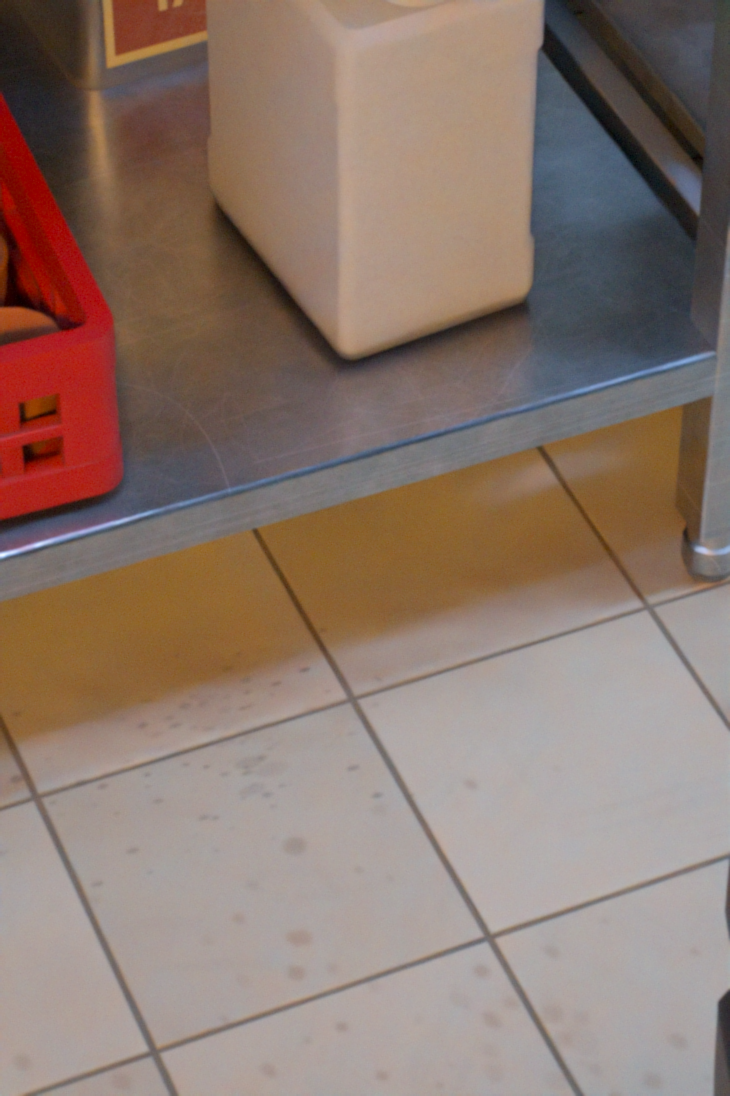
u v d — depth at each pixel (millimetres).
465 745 1959
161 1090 1766
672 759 1955
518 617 2040
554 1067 1784
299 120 1846
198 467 1841
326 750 1953
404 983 1824
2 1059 1779
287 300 1951
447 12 1782
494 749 1957
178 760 1944
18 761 1943
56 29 2105
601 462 2148
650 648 2023
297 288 1929
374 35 1764
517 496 2122
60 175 2036
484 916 1861
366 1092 1769
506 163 1872
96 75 2097
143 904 1861
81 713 1970
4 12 2165
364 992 1819
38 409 1792
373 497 2118
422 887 1876
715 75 1825
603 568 2075
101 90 2103
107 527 1804
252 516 1845
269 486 1836
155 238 1992
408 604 2046
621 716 1980
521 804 1925
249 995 1815
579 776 1943
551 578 2067
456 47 1795
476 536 2093
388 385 1897
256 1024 1801
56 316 1840
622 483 2134
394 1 1782
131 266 1971
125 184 2031
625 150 2195
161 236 1994
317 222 1872
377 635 2025
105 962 1830
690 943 1851
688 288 1970
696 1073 1784
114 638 2017
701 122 2178
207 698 1982
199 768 1940
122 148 2058
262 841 1899
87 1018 1801
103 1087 1767
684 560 2060
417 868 1887
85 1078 1773
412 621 2035
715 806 1928
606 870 1889
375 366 1909
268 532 2091
